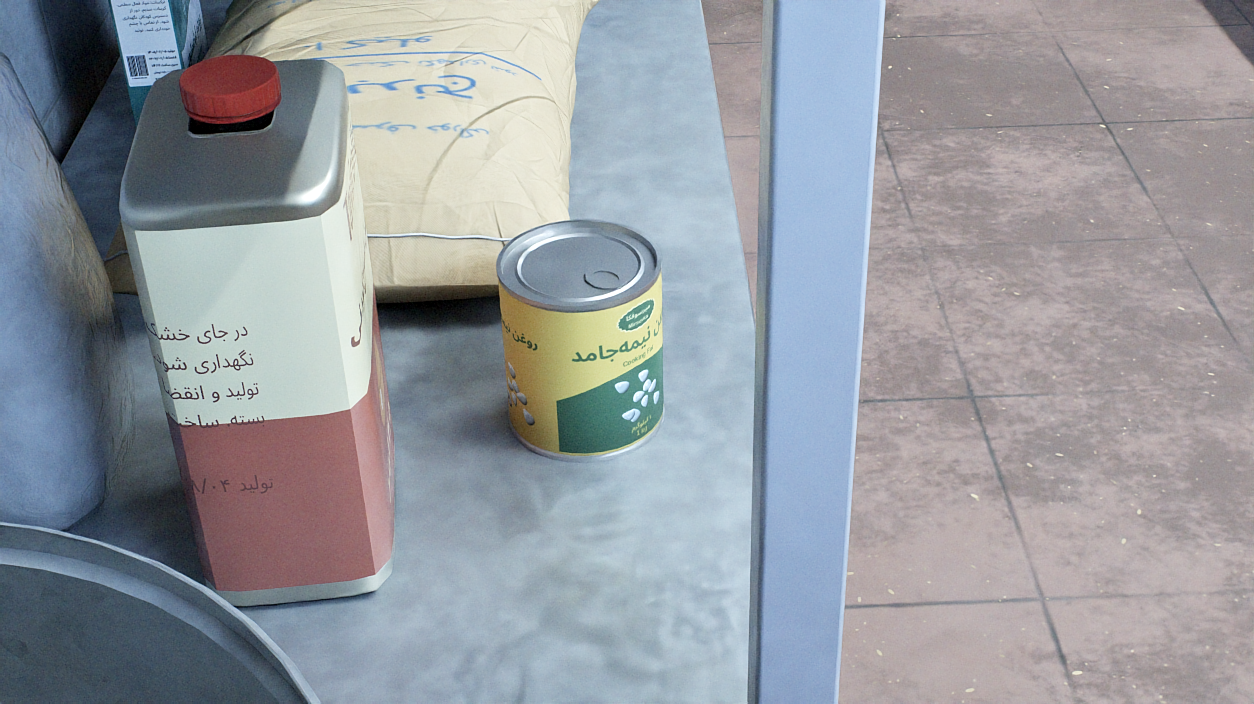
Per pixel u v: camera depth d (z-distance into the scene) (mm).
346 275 816
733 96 1896
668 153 1358
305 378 832
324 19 1292
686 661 878
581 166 1343
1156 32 2013
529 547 957
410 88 1186
